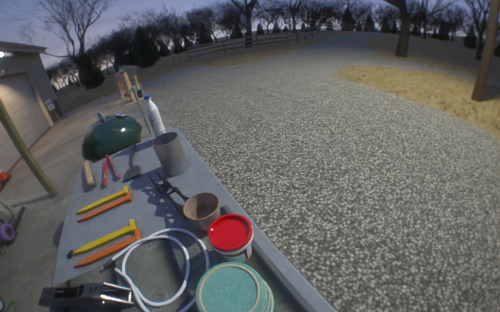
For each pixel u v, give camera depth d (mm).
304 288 328
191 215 480
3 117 1248
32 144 4414
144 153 872
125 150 936
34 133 4659
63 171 2444
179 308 316
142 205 581
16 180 2513
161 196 607
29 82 4761
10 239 1239
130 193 622
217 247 337
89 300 280
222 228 380
